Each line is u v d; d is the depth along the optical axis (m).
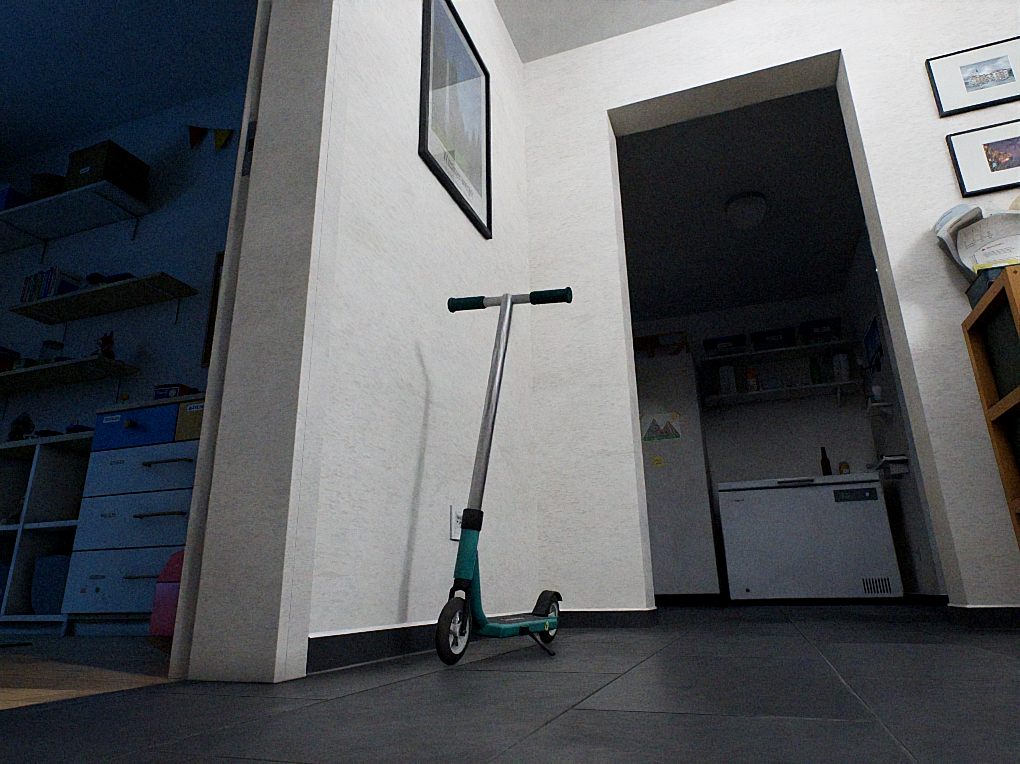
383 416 1.424
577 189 2.706
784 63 2.545
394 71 1.698
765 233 4.495
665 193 4.017
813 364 5.145
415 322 1.629
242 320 1.233
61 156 4.118
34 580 2.633
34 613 2.699
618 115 2.807
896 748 0.529
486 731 0.623
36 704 0.837
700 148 3.611
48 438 2.798
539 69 2.965
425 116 1.802
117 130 3.987
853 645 1.424
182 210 3.552
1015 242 1.942
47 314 3.511
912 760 0.495
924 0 2.418
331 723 0.676
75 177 3.510
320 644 1.115
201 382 3.130
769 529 4.531
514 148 2.697
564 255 2.636
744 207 4.012
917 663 1.084
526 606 2.135
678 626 2.244
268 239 1.272
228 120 3.640
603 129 2.748
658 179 3.878
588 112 2.800
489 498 1.948
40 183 3.615
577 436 2.395
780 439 5.244
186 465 2.367
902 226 2.210
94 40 3.386
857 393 5.144
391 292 1.530
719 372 5.396
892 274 2.179
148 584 2.269
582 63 2.889
